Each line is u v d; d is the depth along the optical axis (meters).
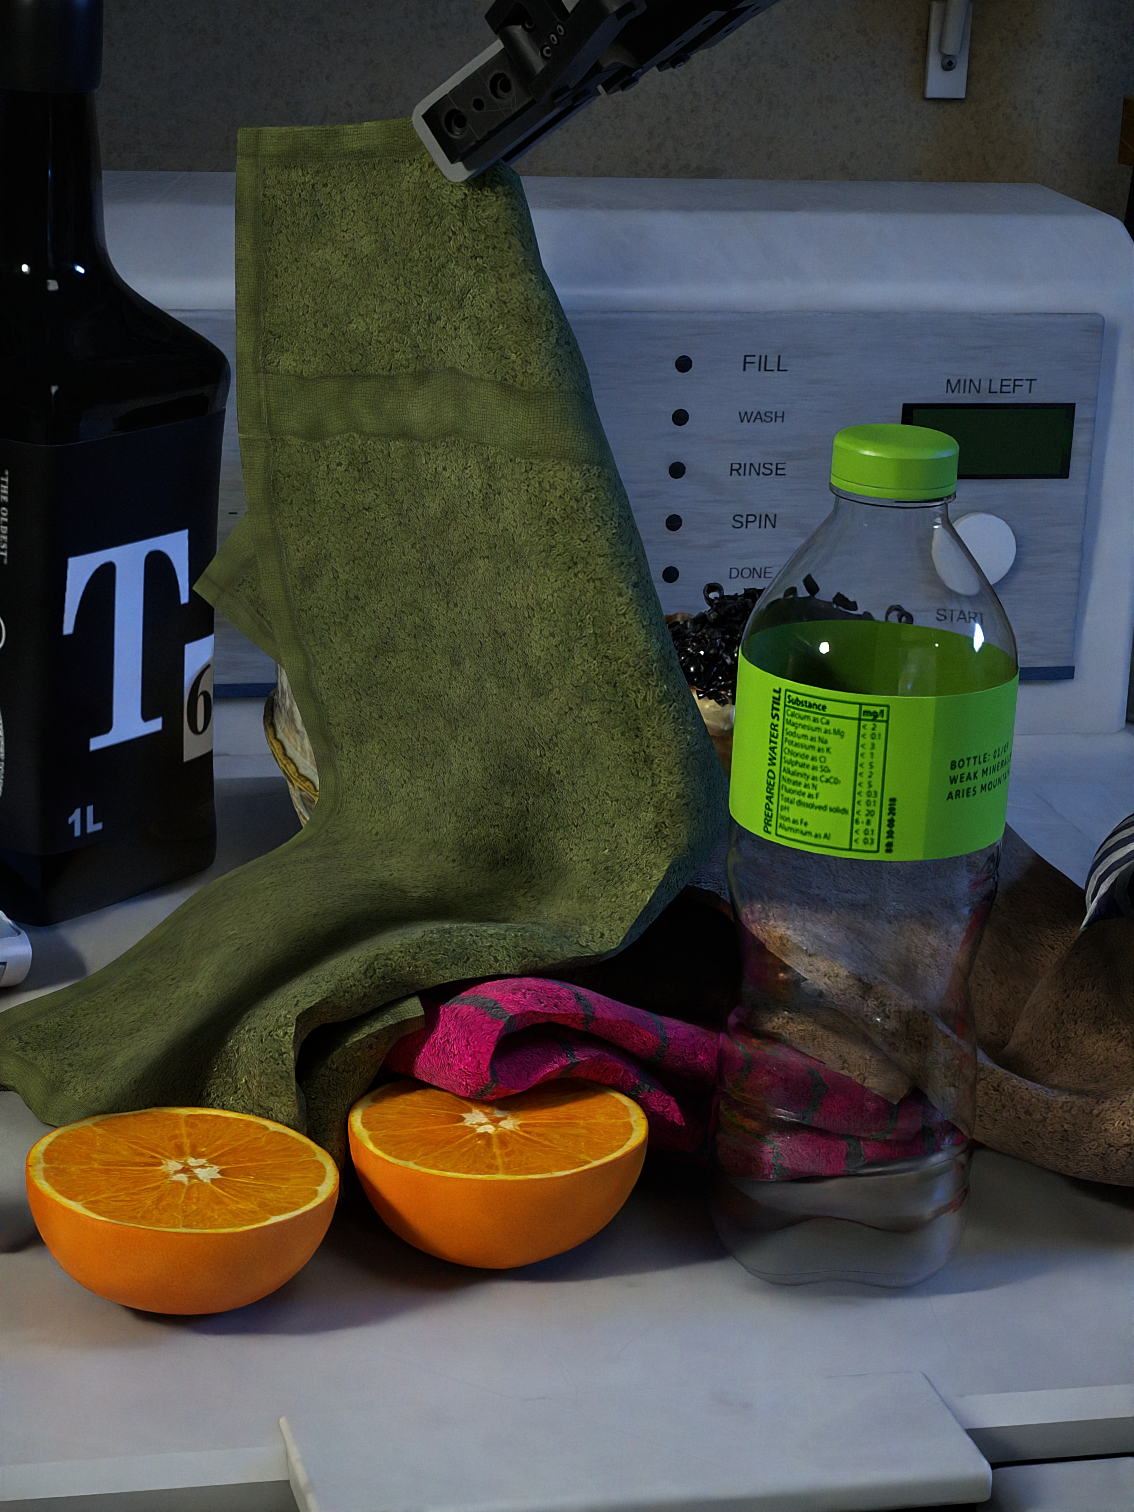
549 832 0.948
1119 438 1.357
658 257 1.314
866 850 0.842
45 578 1.062
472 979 0.910
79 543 1.066
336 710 1.003
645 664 0.920
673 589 1.326
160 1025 0.956
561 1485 0.790
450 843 0.979
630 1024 0.908
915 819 0.841
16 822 1.085
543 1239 0.873
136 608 1.093
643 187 1.388
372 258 0.940
